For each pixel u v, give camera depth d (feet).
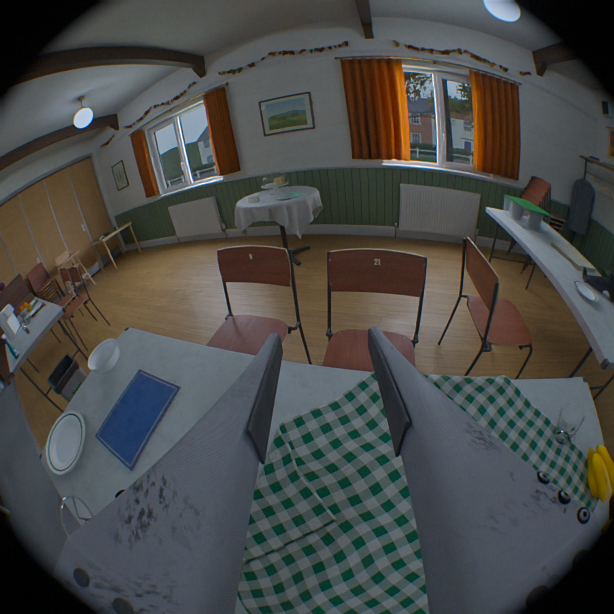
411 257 2.971
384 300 6.496
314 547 0.954
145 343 2.594
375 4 2.700
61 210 8.648
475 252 2.986
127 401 1.894
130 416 1.756
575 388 1.222
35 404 4.157
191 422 1.750
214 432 0.165
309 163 8.641
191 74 6.317
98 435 1.544
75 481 1.086
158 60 3.902
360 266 3.258
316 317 6.300
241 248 3.723
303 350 5.483
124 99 6.452
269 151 8.630
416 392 0.189
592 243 4.924
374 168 8.085
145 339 2.654
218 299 7.526
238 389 0.219
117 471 1.303
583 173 3.944
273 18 3.734
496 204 7.156
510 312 3.463
